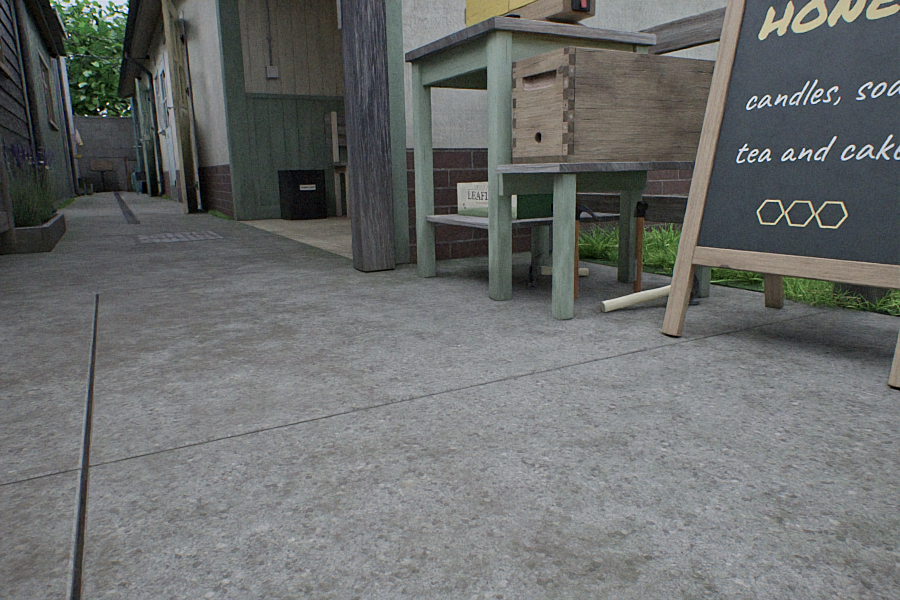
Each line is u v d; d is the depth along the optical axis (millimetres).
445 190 2564
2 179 2847
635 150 1566
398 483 749
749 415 930
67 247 3385
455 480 753
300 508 697
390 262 2357
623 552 606
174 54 6228
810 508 676
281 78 5083
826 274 1121
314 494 727
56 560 611
